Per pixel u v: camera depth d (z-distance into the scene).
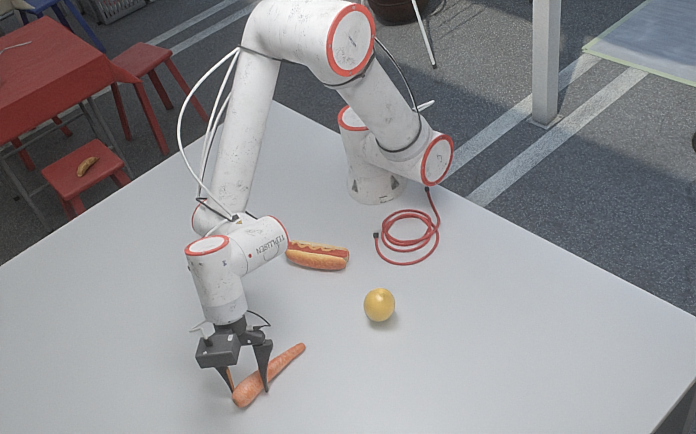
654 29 3.410
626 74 3.192
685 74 3.099
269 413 1.238
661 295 2.276
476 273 1.377
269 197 1.687
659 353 1.168
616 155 2.810
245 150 1.217
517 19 3.754
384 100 1.226
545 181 2.784
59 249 1.707
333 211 1.601
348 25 1.057
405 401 1.199
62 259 1.676
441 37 3.780
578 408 1.125
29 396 1.381
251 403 1.261
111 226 1.732
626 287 1.280
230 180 1.229
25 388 1.398
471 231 1.465
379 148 1.400
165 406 1.295
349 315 1.365
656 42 3.326
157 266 1.587
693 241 2.412
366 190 1.571
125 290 1.550
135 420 1.286
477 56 3.566
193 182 1.797
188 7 4.781
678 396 1.106
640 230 2.497
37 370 1.427
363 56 1.112
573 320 1.251
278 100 3.650
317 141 1.818
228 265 1.142
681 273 2.324
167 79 4.075
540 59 2.824
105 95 4.088
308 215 1.609
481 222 1.478
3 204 3.463
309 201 1.645
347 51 1.078
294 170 1.746
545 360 1.202
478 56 3.564
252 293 1.463
